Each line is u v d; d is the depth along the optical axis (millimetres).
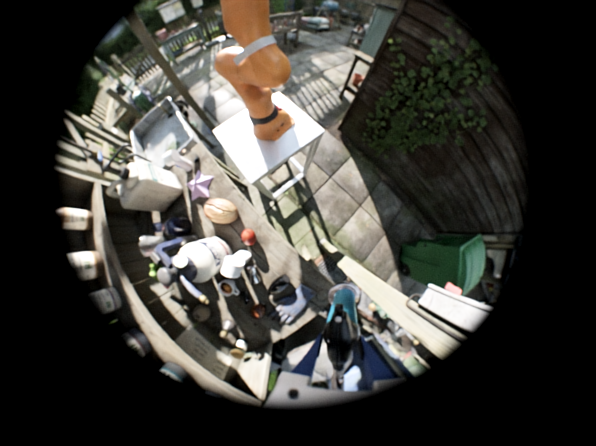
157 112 745
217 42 2595
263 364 224
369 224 1334
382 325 911
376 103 927
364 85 927
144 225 467
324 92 1876
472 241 551
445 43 282
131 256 316
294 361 318
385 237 1291
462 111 455
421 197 1230
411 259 1041
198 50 2499
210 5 3676
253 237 443
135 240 388
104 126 490
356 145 1604
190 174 557
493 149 370
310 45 2458
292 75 1990
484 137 400
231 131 622
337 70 2118
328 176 1477
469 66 250
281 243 491
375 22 495
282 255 477
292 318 384
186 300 381
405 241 1273
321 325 539
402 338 826
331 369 288
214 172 564
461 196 761
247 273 449
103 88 831
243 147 598
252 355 288
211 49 2451
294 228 1306
